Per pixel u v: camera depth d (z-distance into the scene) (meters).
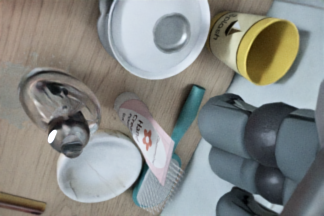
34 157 0.319
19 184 0.328
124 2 0.221
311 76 0.296
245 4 0.339
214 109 0.063
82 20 0.269
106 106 0.327
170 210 0.460
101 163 0.354
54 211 0.371
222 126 0.059
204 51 0.347
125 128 0.354
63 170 0.321
